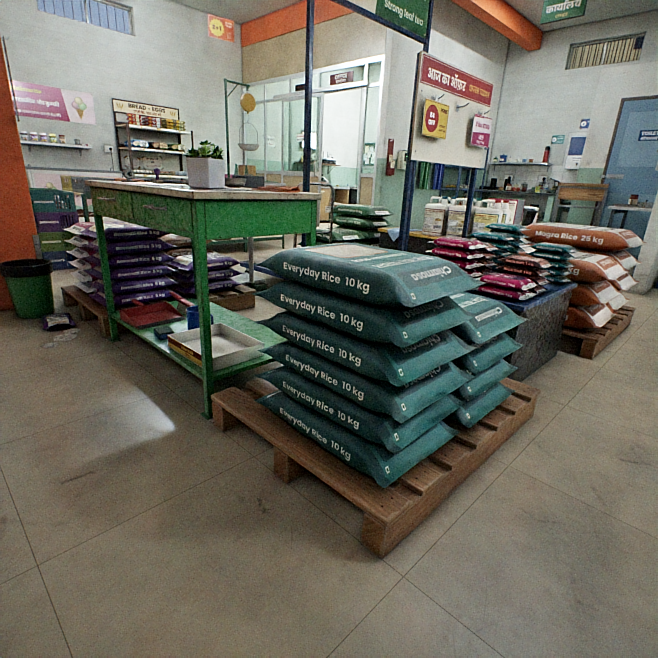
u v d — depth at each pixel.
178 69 6.516
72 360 1.980
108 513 1.106
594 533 1.119
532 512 1.182
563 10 4.026
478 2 5.259
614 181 5.378
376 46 5.305
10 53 5.105
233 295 2.782
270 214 1.522
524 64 6.970
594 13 5.925
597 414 1.726
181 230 1.416
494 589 0.949
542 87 6.854
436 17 5.587
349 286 0.993
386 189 5.797
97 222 2.015
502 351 1.396
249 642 0.816
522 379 1.990
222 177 1.554
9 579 0.917
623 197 5.343
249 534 1.063
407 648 0.819
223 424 1.467
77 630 0.822
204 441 1.425
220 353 1.737
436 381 1.121
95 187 1.918
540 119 6.970
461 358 1.266
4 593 0.886
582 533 1.117
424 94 1.873
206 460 1.331
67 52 5.492
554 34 6.588
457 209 3.084
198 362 1.616
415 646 0.823
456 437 1.315
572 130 6.682
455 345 1.144
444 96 1.983
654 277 4.120
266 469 1.303
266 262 1.193
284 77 6.552
